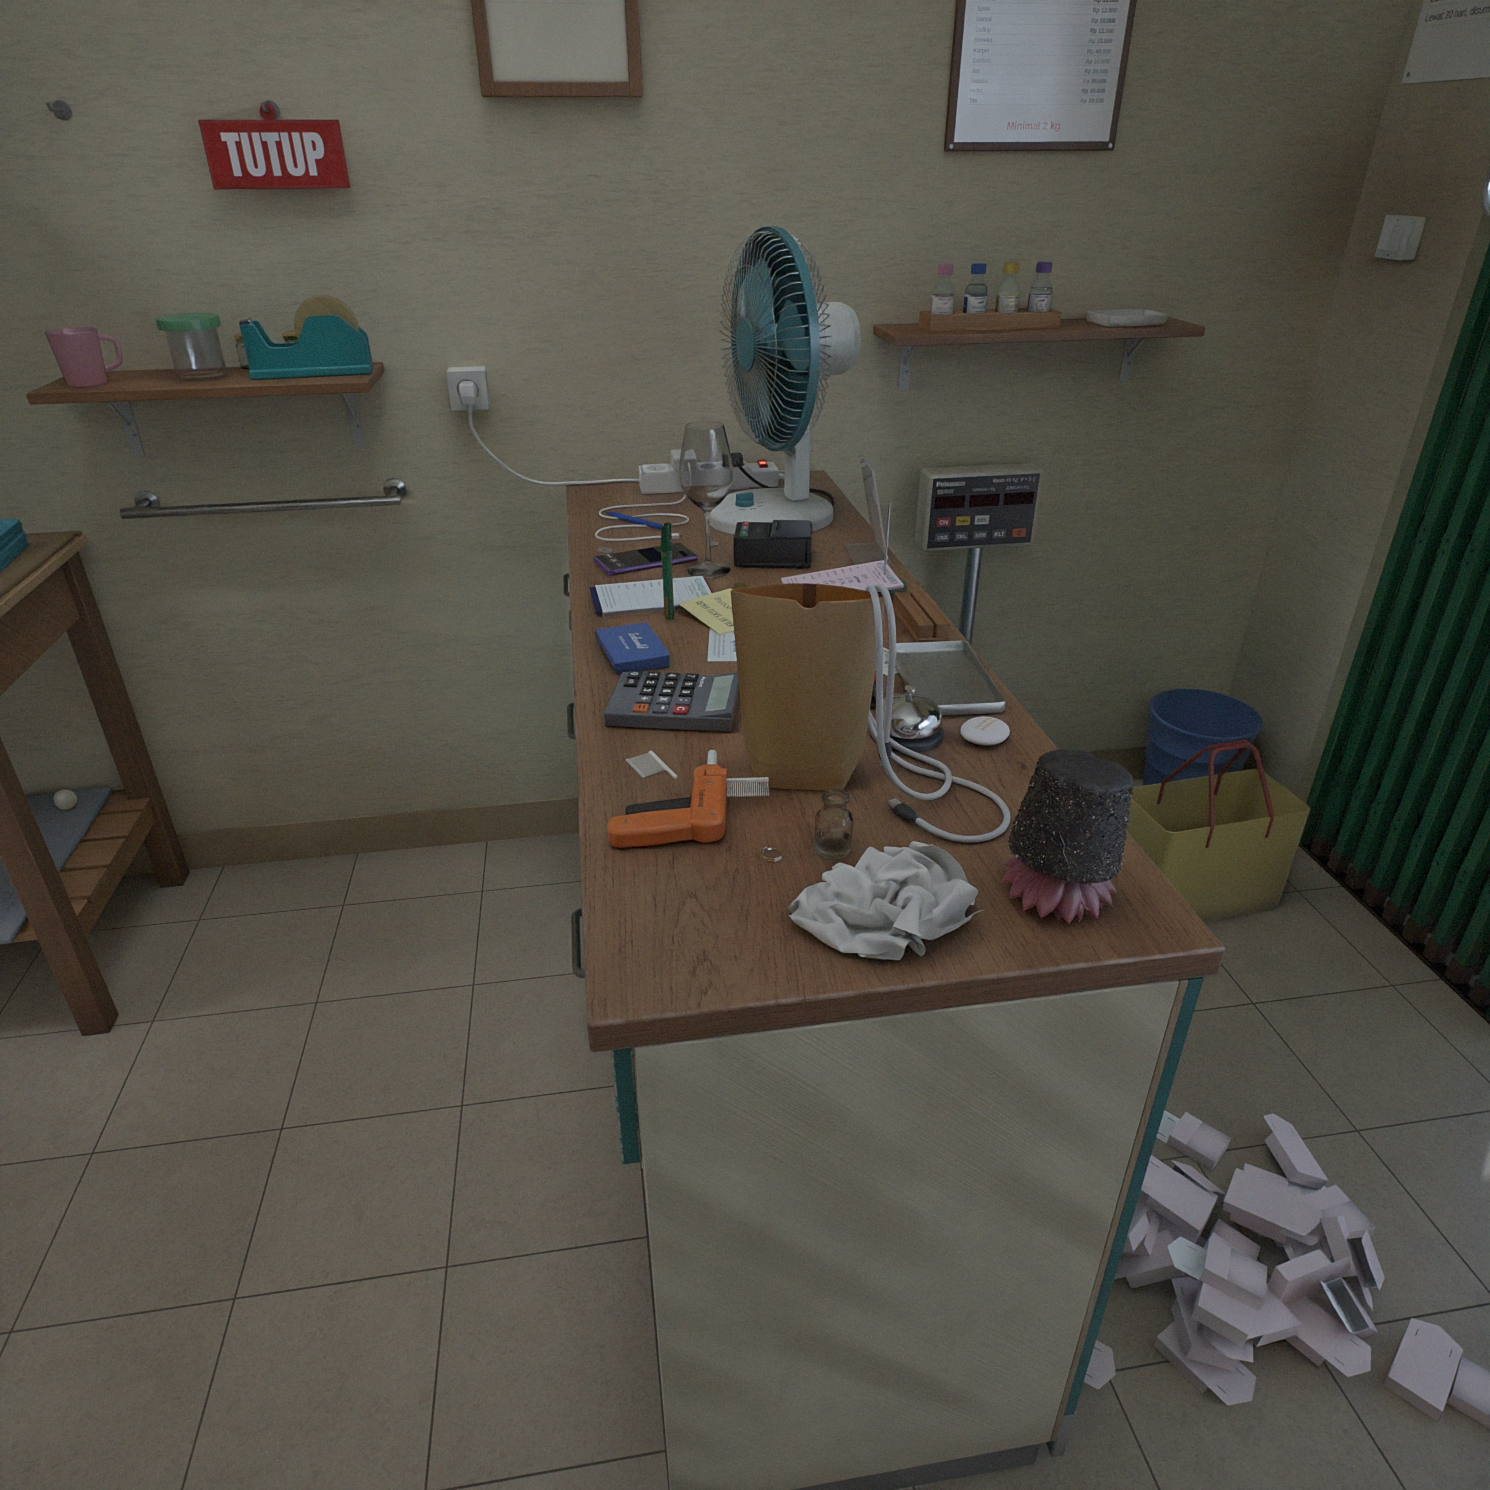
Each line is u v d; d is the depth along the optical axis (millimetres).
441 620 2171
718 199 1859
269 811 2331
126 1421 1340
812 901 901
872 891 884
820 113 1817
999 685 1276
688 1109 850
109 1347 1423
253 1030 1933
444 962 2092
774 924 886
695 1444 1118
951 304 1925
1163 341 2121
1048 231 1977
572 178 1806
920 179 1896
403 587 2123
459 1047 1894
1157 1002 877
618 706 1193
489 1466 1292
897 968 838
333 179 1725
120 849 2040
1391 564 2078
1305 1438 1316
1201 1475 1280
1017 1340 1117
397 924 2195
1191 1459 1295
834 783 1062
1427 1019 1944
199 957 2108
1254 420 2240
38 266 1745
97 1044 1904
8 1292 1492
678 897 919
